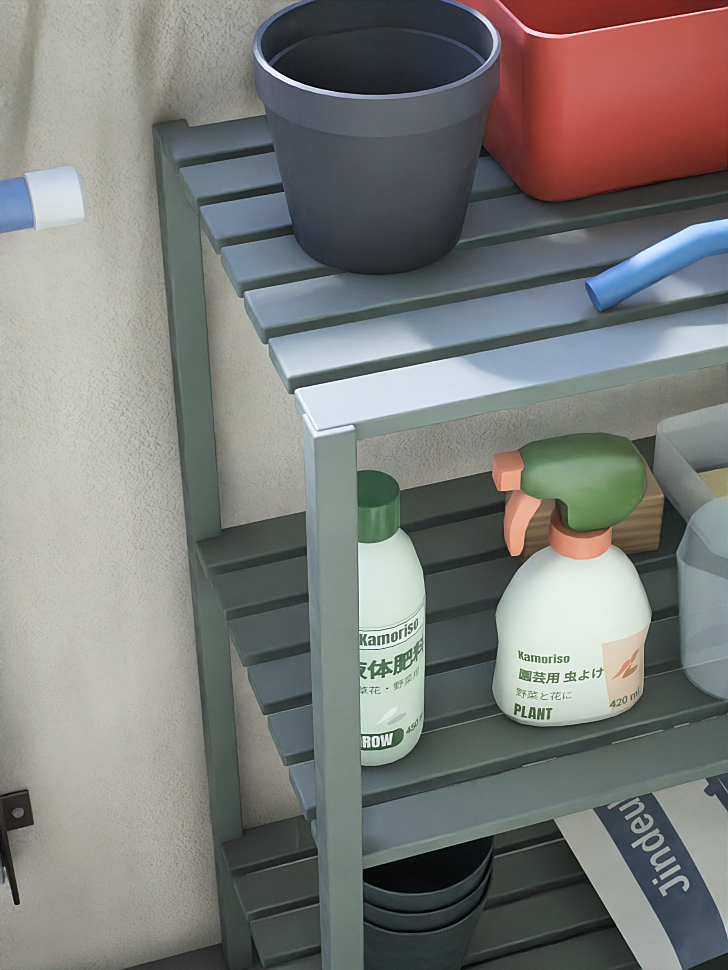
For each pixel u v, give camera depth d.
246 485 1.399
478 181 1.125
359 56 1.077
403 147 0.984
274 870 1.547
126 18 1.154
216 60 1.189
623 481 1.126
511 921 1.505
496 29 1.021
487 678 1.260
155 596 1.435
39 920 1.608
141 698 1.493
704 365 0.995
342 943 1.180
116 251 1.248
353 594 1.007
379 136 0.974
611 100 1.064
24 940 1.617
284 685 1.257
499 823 1.165
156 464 1.362
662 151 1.101
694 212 1.096
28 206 1.110
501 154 1.123
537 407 1.444
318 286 1.039
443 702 1.243
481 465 1.461
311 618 1.030
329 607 1.007
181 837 1.602
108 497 1.365
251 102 1.214
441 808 1.173
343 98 0.963
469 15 1.040
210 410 1.305
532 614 1.171
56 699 1.465
